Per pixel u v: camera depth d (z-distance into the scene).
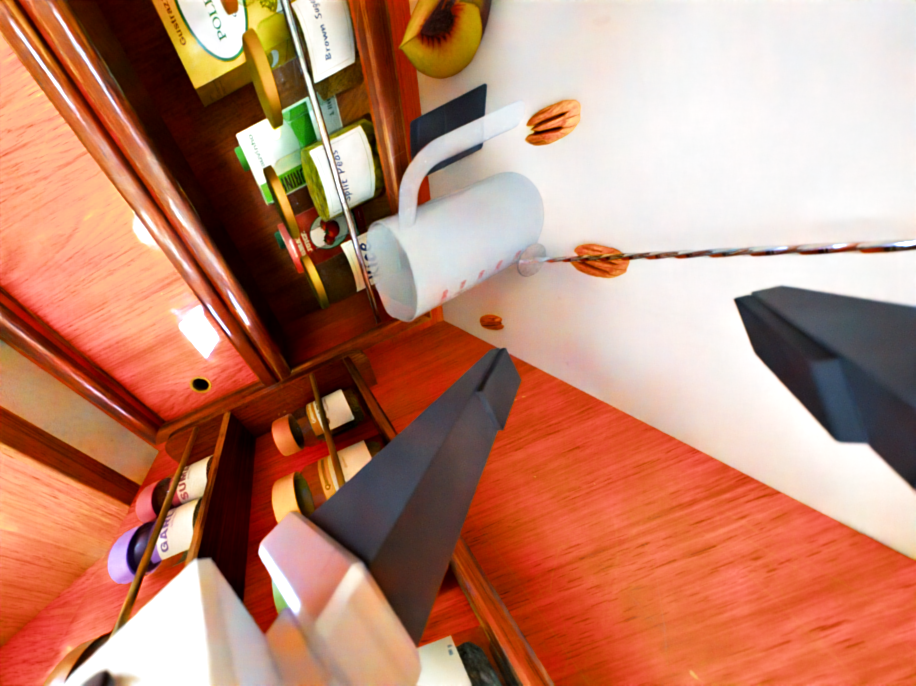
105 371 0.308
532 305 0.203
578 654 0.105
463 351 0.282
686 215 0.108
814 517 0.109
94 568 0.283
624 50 0.104
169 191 0.206
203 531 0.163
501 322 0.245
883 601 0.090
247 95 0.388
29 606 0.261
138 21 0.332
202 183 0.434
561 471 0.158
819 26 0.071
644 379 0.151
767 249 0.089
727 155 0.093
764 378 0.108
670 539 0.119
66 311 0.264
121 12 0.325
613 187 0.126
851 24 0.068
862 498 0.099
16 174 0.203
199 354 0.320
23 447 0.233
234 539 0.188
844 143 0.075
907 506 0.091
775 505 0.115
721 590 0.104
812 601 0.095
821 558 0.101
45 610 0.264
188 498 0.223
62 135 0.197
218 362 0.332
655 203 0.115
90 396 0.290
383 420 0.175
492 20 0.143
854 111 0.072
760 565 0.105
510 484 0.163
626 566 0.118
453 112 0.165
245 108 0.395
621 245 0.133
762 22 0.078
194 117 0.389
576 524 0.136
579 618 0.112
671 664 0.096
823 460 0.103
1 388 0.238
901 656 0.082
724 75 0.087
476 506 0.161
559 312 0.183
